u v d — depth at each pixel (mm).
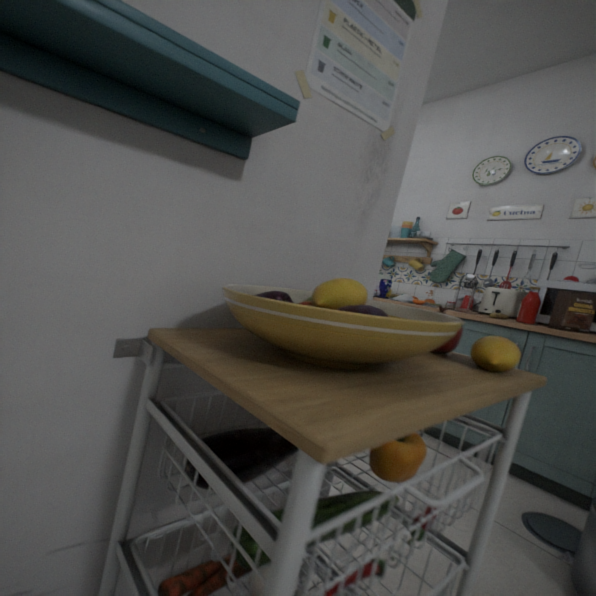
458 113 2508
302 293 532
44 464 411
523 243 2083
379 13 589
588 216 1868
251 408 252
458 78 2341
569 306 1413
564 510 1314
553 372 1414
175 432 359
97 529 468
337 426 221
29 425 394
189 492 549
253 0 452
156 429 492
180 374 497
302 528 215
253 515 252
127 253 420
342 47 555
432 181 2594
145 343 436
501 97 2296
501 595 896
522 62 2099
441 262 2378
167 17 396
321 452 198
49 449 411
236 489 294
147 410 432
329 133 576
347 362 338
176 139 429
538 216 2043
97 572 481
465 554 511
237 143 467
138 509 500
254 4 454
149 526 517
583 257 1862
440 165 2562
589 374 1330
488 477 1479
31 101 338
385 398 288
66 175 367
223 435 449
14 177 342
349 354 309
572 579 955
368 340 290
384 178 685
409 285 2616
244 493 281
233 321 535
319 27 521
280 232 555
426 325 294
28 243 359
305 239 591
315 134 559
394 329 286
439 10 685
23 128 339
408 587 881
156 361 426
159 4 388
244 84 361
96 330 417
